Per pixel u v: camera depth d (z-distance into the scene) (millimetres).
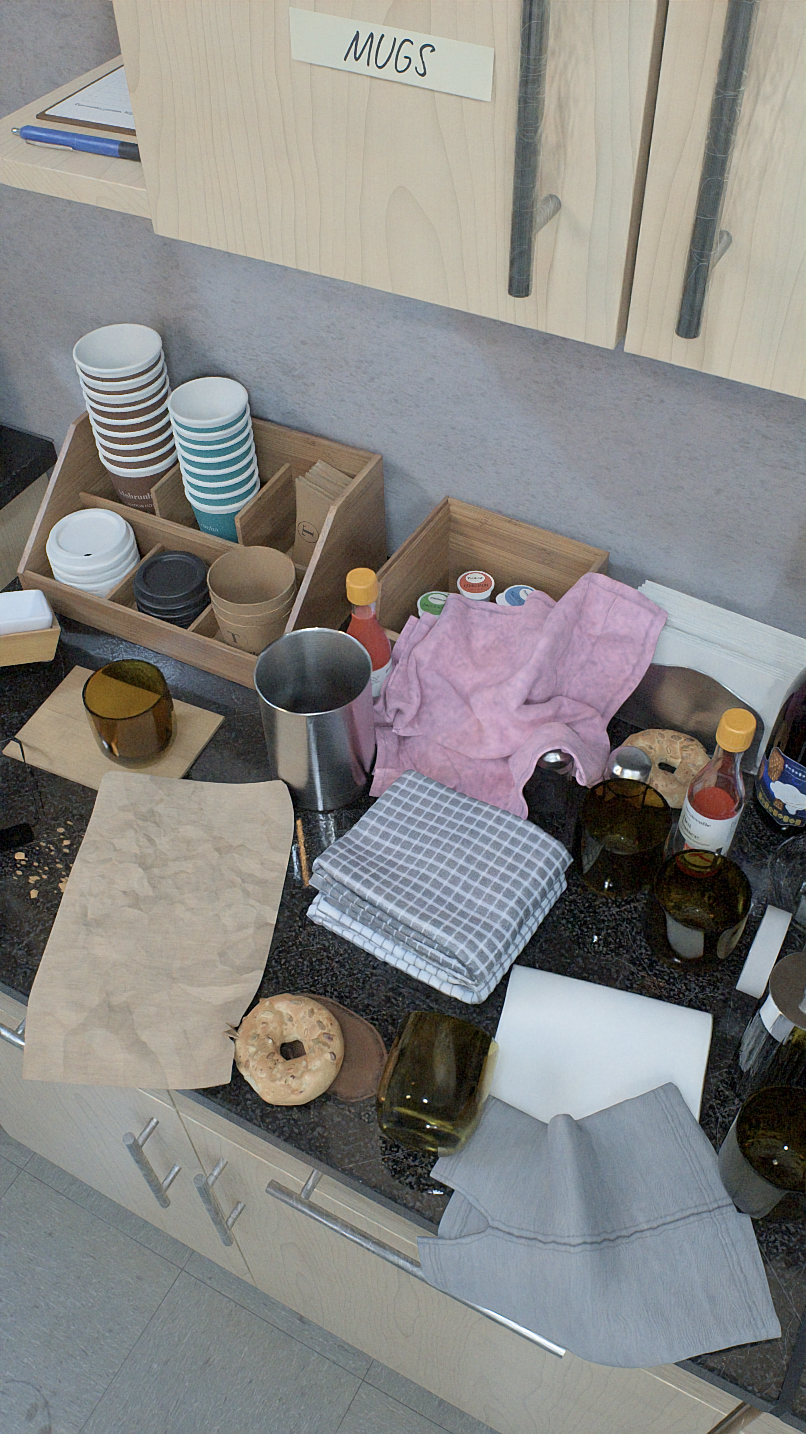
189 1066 892
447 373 1074
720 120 447
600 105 505
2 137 756
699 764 1047
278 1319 1601
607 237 547
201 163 633
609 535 1113
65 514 1248
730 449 980
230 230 656
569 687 1086
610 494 1078
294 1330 1591
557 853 940
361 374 1127
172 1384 1548
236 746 1110
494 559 1159
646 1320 757
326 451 1184
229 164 625
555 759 986
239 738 1116
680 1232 792
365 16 529
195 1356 1571
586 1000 908
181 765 1091
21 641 1107
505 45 507
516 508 1148
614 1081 876
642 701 1083
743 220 509
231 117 603
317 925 977
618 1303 763
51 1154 1601
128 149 715
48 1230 1688
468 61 518
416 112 550
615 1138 838
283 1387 1543
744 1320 752
